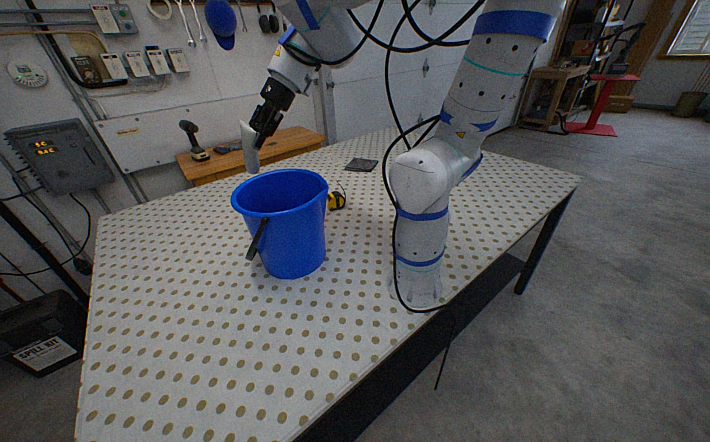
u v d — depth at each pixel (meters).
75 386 1.386
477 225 0.970
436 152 0.498
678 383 1.228
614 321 1.498
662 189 2.595
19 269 1.527
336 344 0.626
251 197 0.815
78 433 0.510
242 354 0.620
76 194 1.535
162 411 0.532
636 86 4.859
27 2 1.147
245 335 0.660
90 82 1.358
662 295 1.618
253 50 1.759
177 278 0.840
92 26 1.302
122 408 0.541
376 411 1.015
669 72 4.501
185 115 1.617
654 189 2.604
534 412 1.171
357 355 0.602
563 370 1.304
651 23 4.412
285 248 0.725
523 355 1.375
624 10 4.640
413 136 1.847
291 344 0.633
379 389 1.077
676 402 1.169
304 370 0.581
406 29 2.352
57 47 1.249
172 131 1.613
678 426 1.100
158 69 1.438
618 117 4.548
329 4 0.446
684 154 3.204
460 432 1.129
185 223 1.103
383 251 0.885
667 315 1.508
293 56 0.581
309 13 0.469
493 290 1.447
